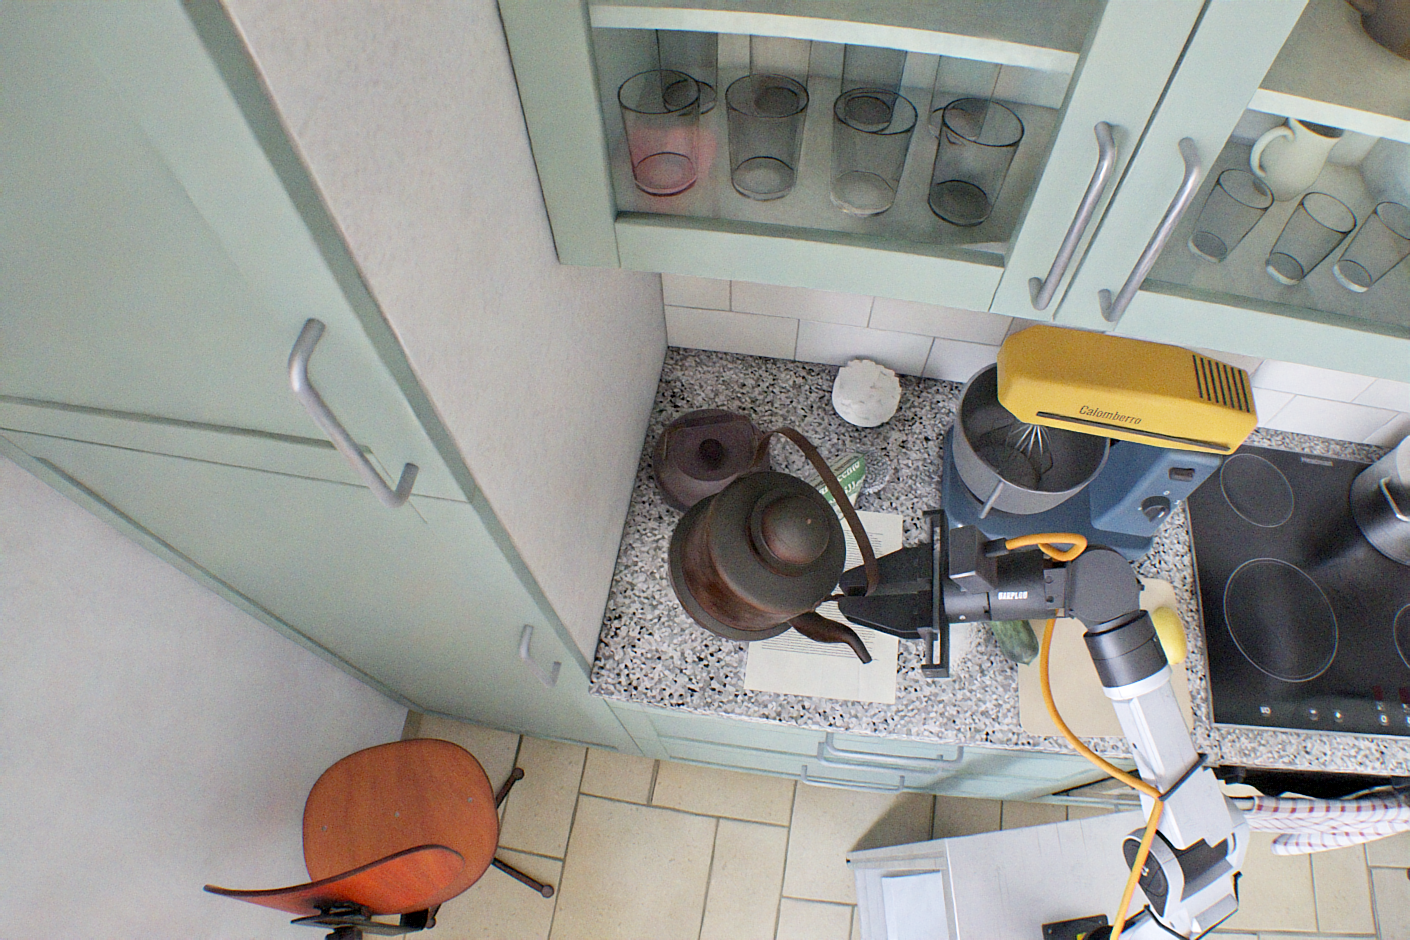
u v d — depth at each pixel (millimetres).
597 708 1247
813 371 1306
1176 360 874
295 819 1329
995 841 907
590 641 1028
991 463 1138
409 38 371
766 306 1205
